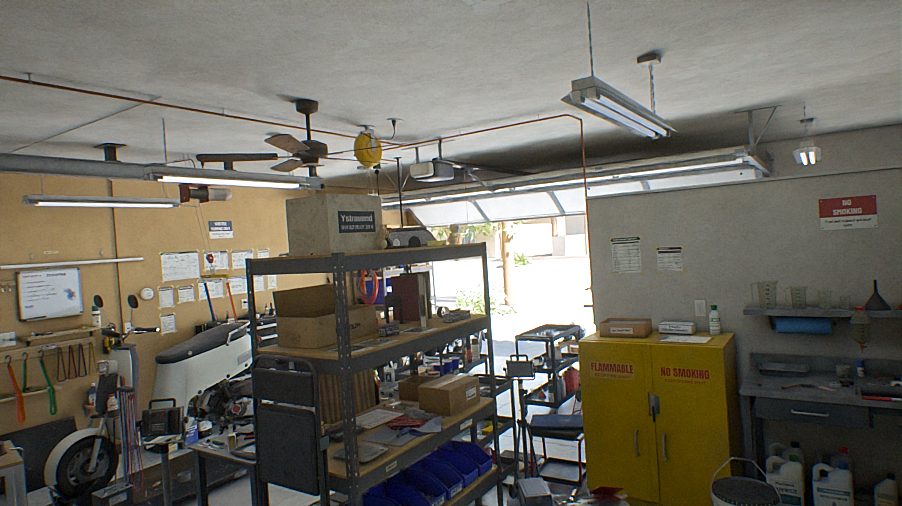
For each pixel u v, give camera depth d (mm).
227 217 6521
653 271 3975
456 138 4914
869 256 3288
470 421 3069
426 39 2473
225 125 3847
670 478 3490
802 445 3518
